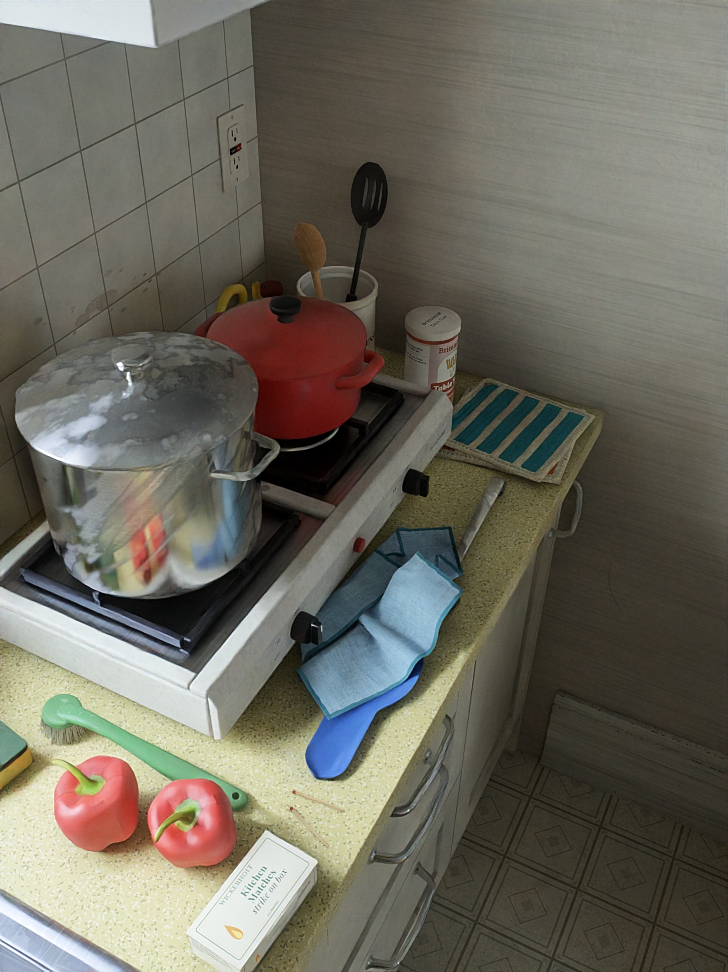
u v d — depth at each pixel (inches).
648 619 67.69
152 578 39.18
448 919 71.34
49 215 45.88
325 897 35.58
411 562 44.37
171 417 36.68
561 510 65.73
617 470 61.72
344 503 46.68
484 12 49.31
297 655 44.46
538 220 54.49
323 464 49.49
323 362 46.52
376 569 48.01
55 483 37.14
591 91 49.11
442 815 60.21
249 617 40.95
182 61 51.20
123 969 33.32
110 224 50.01
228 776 39.50
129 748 39.14
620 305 55.13
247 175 59.76
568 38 48.15
